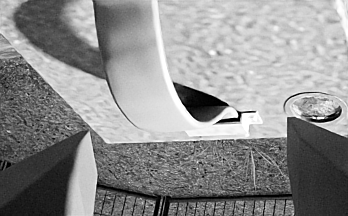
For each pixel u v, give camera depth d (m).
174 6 0.151
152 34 0.143
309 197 0.099
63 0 0.156
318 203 0.094
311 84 0.169
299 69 0.164
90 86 0.191
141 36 0.144
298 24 0.148
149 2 0.142
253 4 0.145
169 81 0.147
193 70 0.174
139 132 0.211
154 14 0.142
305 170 0.099
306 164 0.098
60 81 0.191
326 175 0.088
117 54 0.148
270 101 0.180
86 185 0.112
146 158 2.346
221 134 0.194
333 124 0.185
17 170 0.094
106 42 0.148
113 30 0.147
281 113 0.185
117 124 0.209
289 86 0.172
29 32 0.171
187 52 0.167
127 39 0.146
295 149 0.106
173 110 0.153
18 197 0.082
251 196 2.449
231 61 0.167
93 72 0.184
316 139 0.098
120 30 0.146
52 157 0.100
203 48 0.164
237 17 0.150
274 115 0.187
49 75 0.189
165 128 0.162
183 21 0.155
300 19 0.147
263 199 2.424
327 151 0.091
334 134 0.100
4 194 0.082
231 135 0.196
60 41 0.173
